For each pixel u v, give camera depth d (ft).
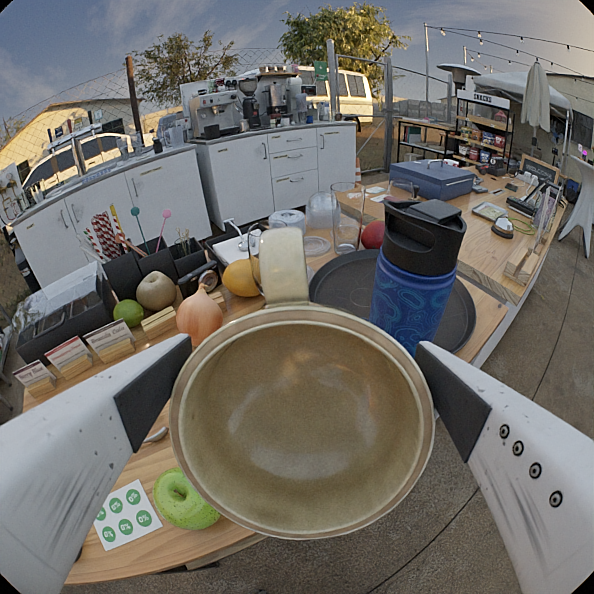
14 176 4.069
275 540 2.279
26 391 1.144
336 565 1.973
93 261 5.521
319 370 0.419
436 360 0.276
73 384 1.241
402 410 0.340
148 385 0.228
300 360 0.420
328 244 2.264
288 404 0.423
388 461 0.320
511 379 3.583
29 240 4.168
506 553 1.478
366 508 0.262
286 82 7.350
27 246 4.184
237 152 6.357
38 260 4.521
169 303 1.679
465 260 1.994
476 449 0.174
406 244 0.655
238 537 0.716
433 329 0.768
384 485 0.282
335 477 0.368
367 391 0.399
